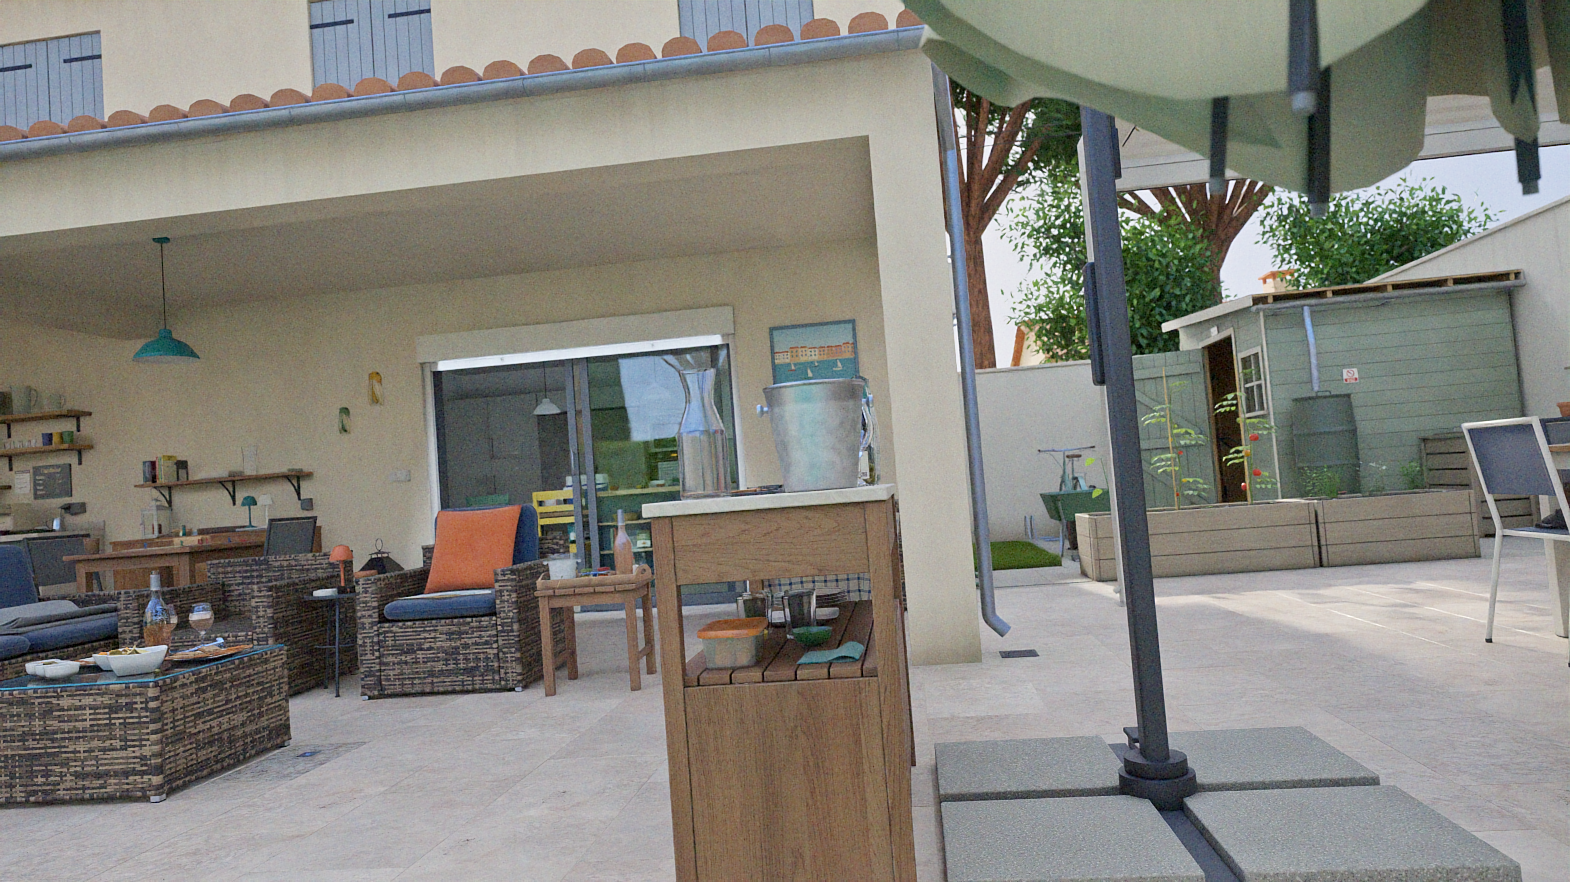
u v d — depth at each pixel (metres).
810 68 4.538
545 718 3.876
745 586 7.361
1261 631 4.571
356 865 2.383
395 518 7.535
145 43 7.952
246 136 4.861
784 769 1.840
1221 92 0.718
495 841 2.480
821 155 4.726
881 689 1.821
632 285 7.388
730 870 1.844
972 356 4.527
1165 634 4.685
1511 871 1.774
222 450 7.728
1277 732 2.713
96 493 7.841
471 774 3.131
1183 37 0.737
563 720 3.816
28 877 2.478
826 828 1.826
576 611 7.671
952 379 4.404
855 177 5.769
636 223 6.379
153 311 7.775
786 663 1.946
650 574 4.628
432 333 7.561
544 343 7.399
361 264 6.874
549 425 11.603
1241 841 1.970
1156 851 1.952
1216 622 4.913
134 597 4.714
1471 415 8.755
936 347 4.418
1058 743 2.770
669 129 4.606
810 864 1.827
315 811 2.858
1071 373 11.866
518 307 7.487
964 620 4.355
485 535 4.939
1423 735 2.772
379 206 4.985
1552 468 3.483
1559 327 8.216
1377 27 0.637
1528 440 3.576
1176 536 6.948
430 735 3.732
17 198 4.997
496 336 7.446
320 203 4.868
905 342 4.435
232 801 3.030
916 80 4.478
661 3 7.451
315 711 4.388
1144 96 0.870
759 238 6.997
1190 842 2.051
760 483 7.213
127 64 7.963
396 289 7.610
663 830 2.466
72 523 7.831
